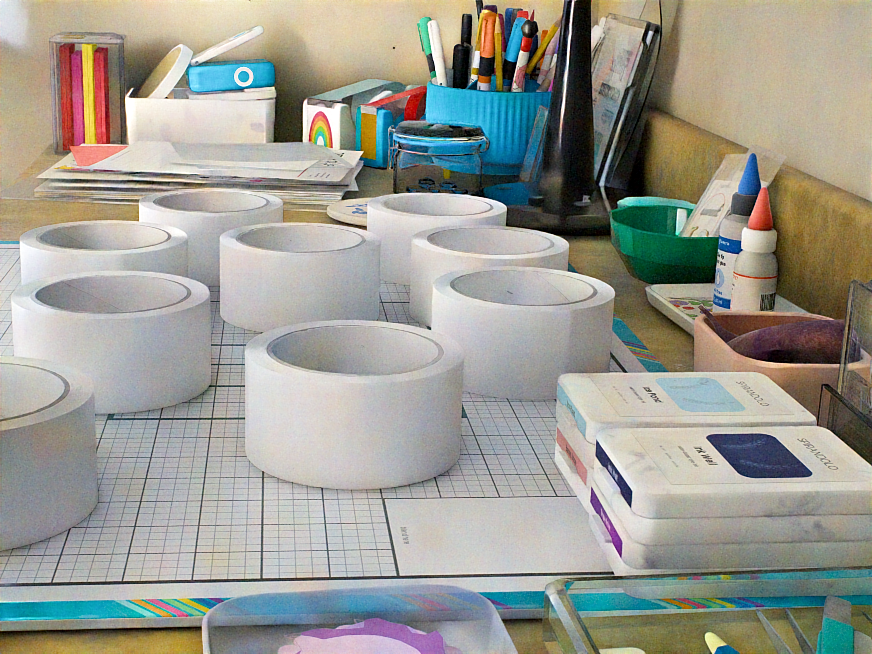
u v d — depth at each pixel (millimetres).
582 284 769
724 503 496
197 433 653
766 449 538
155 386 679
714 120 1195
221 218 915
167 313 674
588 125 1256
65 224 869
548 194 1223
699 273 980
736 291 859
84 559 518
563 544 546
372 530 552
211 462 618
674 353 833
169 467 610
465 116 1371
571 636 486
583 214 1155
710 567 504
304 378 582
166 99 1458
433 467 606
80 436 542
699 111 1235
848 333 700
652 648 480
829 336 699
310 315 816
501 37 1330
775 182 998
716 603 502
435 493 592
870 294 843
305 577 510
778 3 1048
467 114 1368
